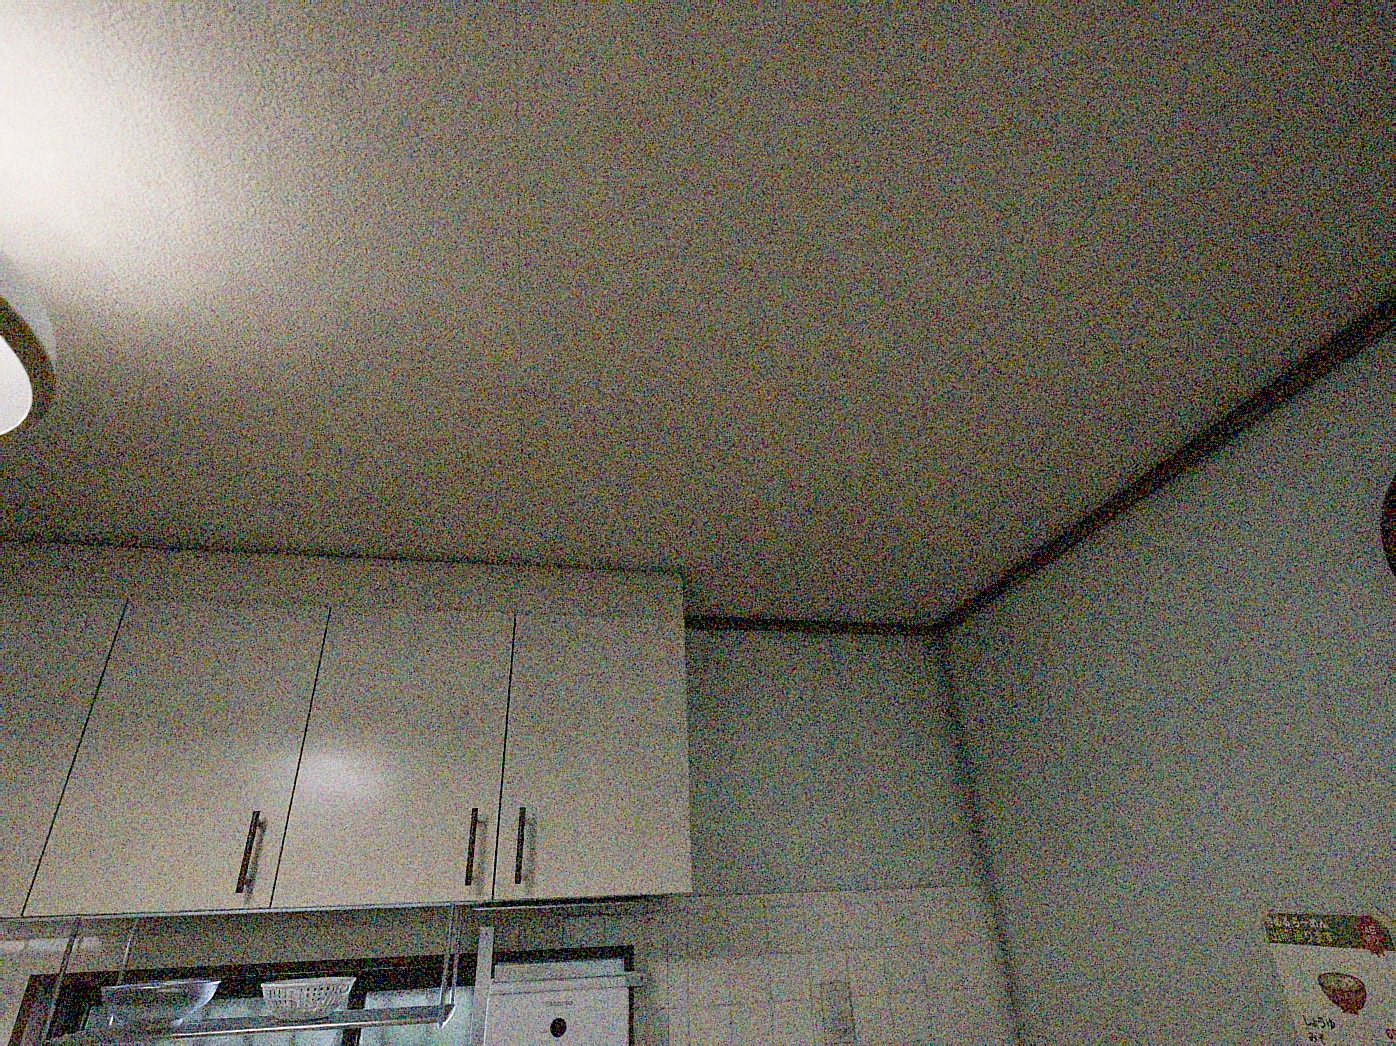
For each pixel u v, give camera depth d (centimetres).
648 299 105.3
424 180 87.1
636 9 71.5
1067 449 144.7
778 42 74.7
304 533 163.8
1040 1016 178.7
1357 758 113.0
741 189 89.8
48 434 128.2
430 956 169.3
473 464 141.6
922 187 90.4
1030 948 183.7
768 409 129.5
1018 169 88.7
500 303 104.9
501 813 154.5
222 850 142.0
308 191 87.8
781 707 213.4
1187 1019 139.2
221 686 154.9
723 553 181.0
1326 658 118.4
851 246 98.1
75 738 145.5
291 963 163.7
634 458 141.8
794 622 224.4
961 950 192.5
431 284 101.3
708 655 216.2
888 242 97.8
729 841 194.1
